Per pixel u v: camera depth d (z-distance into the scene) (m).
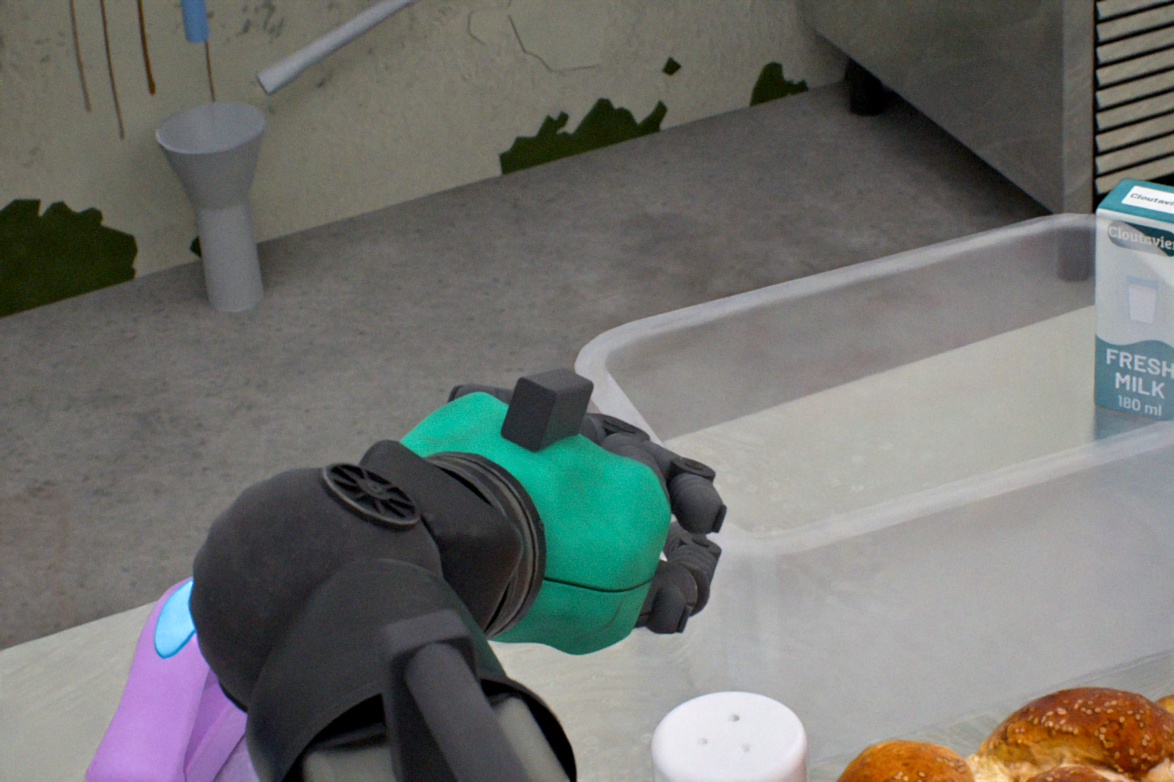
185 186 3.063
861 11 3.248
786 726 1.091
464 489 0.893
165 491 2.851
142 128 3.130
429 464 0.897
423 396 2.963
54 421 2.972
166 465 2.889
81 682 1.260
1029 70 2.939
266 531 0.825
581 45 3.314
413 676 0.699
